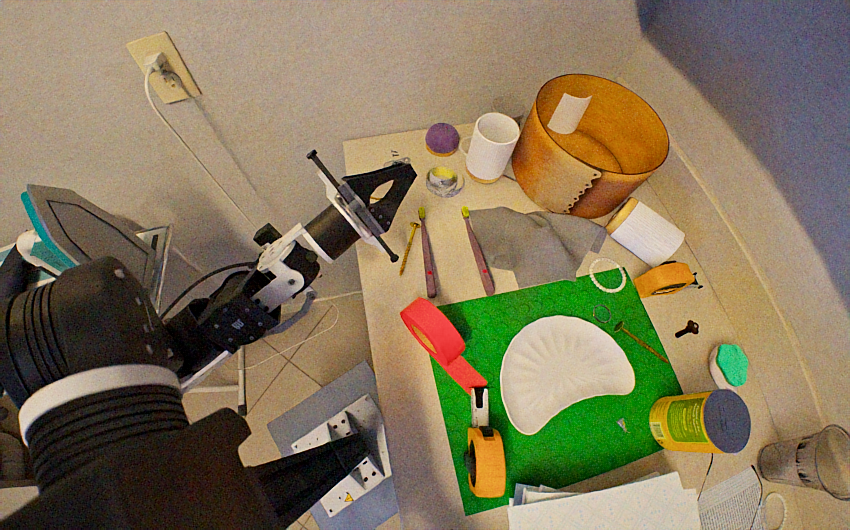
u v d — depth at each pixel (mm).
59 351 148
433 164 603
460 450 387
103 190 586
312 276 370
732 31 361
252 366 1294
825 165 286
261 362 1304
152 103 388
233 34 412
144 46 380
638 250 482
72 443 121
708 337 450
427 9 443
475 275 499
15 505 662
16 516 86
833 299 300
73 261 363
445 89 580
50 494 93
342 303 1431
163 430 159
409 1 428
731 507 338
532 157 504
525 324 461
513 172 582
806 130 301
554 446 387
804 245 336
